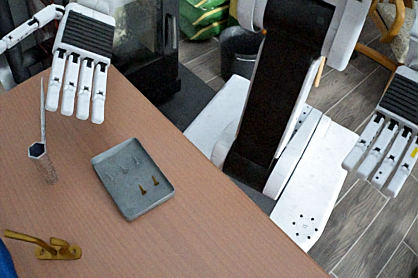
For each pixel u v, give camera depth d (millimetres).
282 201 968
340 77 1879
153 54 1510
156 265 380
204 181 449
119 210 417
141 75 1405
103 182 423
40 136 476
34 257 370
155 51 1513
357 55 1969
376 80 1898
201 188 443
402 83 378
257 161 825
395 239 1297
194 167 461
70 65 414
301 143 915
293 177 1018
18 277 335
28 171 440
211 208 427
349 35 509
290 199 973
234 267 383
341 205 1393
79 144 472
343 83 1850
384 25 1603
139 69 1373
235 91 1214
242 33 1740
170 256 387
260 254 394
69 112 389
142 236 400
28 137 473
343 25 503
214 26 1924
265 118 739
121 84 545
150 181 443
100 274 367
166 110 1644
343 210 1379
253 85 707
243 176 856
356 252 1265
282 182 816
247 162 839
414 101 362
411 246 1275
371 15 1713
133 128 494
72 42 415
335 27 530
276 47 628
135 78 1392
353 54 1955
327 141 1107
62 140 474
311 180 1015
